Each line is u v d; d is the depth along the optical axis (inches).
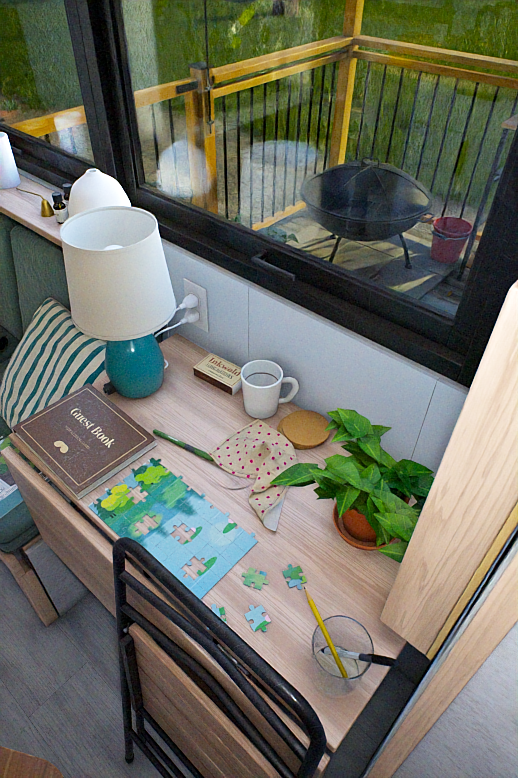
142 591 32.33
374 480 32.99
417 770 19.27
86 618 61.26
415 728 17.32
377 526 30.88
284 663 29.94
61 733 52.98
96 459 39.48
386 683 56.39
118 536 35.72
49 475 39.45
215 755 36.21
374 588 33.15
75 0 38.92
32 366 54.61
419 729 17.16
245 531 35.94
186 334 51.20
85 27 39.66
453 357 33.12
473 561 14.36
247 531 36.03
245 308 42.99
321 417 42.93
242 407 44.55
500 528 13.12
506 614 11.39
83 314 37.89
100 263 34.86
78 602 62.62
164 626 34.48
